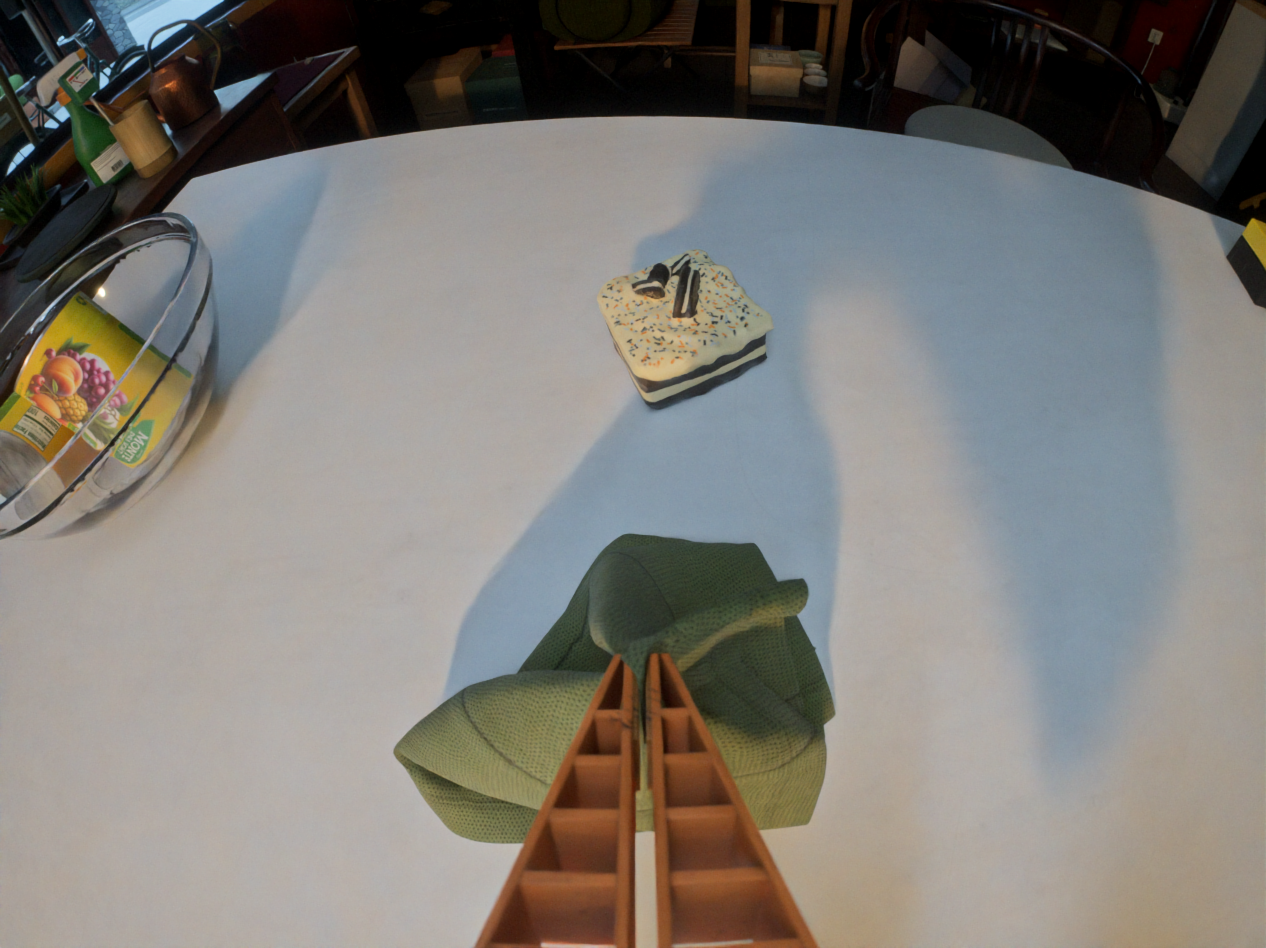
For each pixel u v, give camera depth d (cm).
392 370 36.0
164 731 25.4
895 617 26.3
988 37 203.2
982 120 126.3
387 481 31.9
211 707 26.0
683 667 14.4
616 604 16.2
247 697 26.3
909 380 32.7
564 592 28.1
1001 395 31.8
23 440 24.8
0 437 24.1
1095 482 28.6
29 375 23.0
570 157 46.7
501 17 146.4
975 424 31.0
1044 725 22.9
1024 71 236.8
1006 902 19.4
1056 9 209.6
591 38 153.6
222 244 47.1
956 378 32.6
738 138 46.7
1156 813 19.9
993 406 31.5
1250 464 28.1
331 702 26.1
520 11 143.8
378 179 48.5
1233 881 17.1
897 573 27.3
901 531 28.3
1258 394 30.7
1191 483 27.9
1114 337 33.7
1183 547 26.1
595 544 29.2
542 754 15.8
